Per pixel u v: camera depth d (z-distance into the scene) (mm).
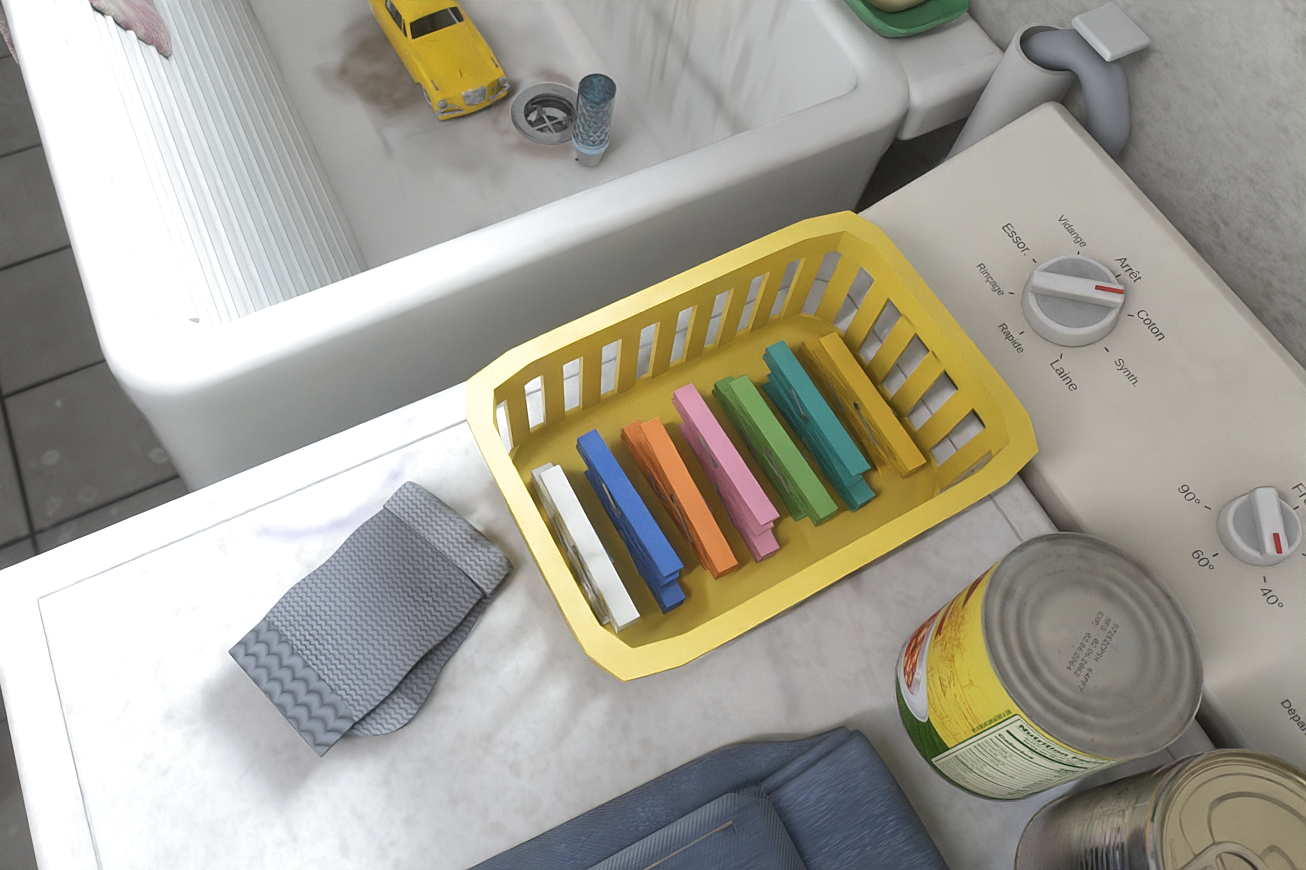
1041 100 623
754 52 789
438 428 533
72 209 594
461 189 980
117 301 564
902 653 480
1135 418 524
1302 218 547
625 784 451
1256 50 539
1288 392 510
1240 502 485
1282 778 362
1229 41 551
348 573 475
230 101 866
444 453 526
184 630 477
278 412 606
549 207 607
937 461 534
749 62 800
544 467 509
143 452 1445
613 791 450
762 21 766
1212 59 563
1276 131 544
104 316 560
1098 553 408
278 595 487
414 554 481
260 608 484
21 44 657
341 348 579
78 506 1403
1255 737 463
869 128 654
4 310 1550
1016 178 586
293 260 788
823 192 696
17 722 456
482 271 587
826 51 708
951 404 496
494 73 1008
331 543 501
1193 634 392
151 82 747
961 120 759
